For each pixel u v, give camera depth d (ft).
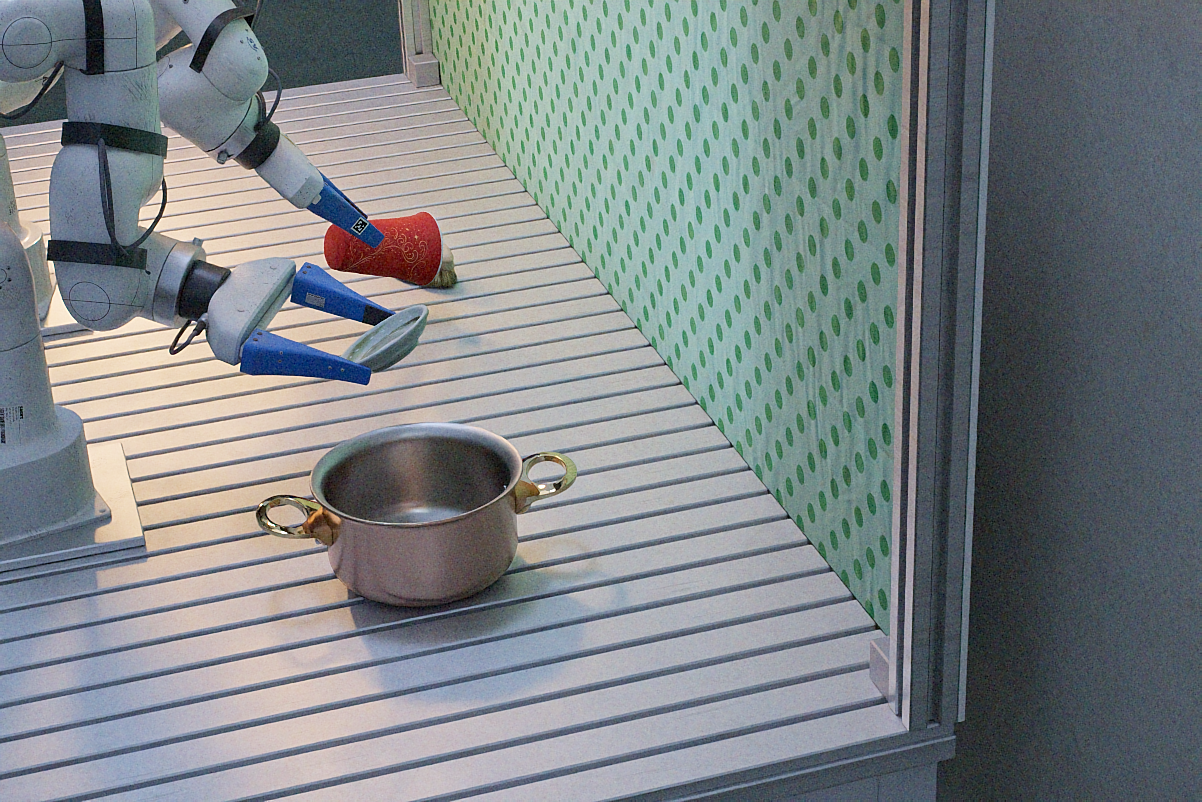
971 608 5.866
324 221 8.465
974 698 5.954
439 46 9.823
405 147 9.180
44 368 6.173
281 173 6.920
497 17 8.631
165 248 6.216
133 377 7.243
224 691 5.538
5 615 5.911
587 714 5.372
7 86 7.449
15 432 6.144
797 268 5.800
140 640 5.767
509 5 8.403
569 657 5.628
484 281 7.848
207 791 5.153
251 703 5.478
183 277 6.184
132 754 5.301
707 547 6.078
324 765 5.226
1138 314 4.690
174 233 8.403
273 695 5.506
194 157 9.183
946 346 4.816
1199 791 4.794
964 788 6.139
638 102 6.956
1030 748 5.645
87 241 5.982
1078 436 5.068
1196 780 4.799
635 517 6.267
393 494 6.207
